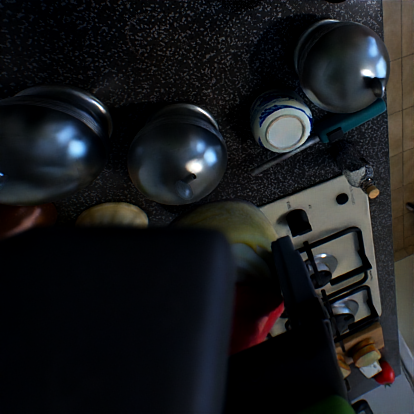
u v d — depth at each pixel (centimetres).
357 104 28.8
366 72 26.8
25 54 26.9
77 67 28.5
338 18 33.9
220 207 17.5
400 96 161.4
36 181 22.8
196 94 33.4
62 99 26.0
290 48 34.0
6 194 22.5
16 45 26.4
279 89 35.5
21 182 22.4
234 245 15.4
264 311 14.9
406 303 215.7
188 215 17.1
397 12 134.8
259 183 43.2
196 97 33.6
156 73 31.0
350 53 26.5
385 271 69.4
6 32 25.7
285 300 12.0
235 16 30.4
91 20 26.9
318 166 45.1
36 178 22.7
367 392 114.8
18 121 22.4
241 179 41.8
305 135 35.4
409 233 239.9
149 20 28.3
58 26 26.5
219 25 30.4
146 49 29.5
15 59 26.8
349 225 54.3
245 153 39.7
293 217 46.3
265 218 18.9
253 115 34.0
